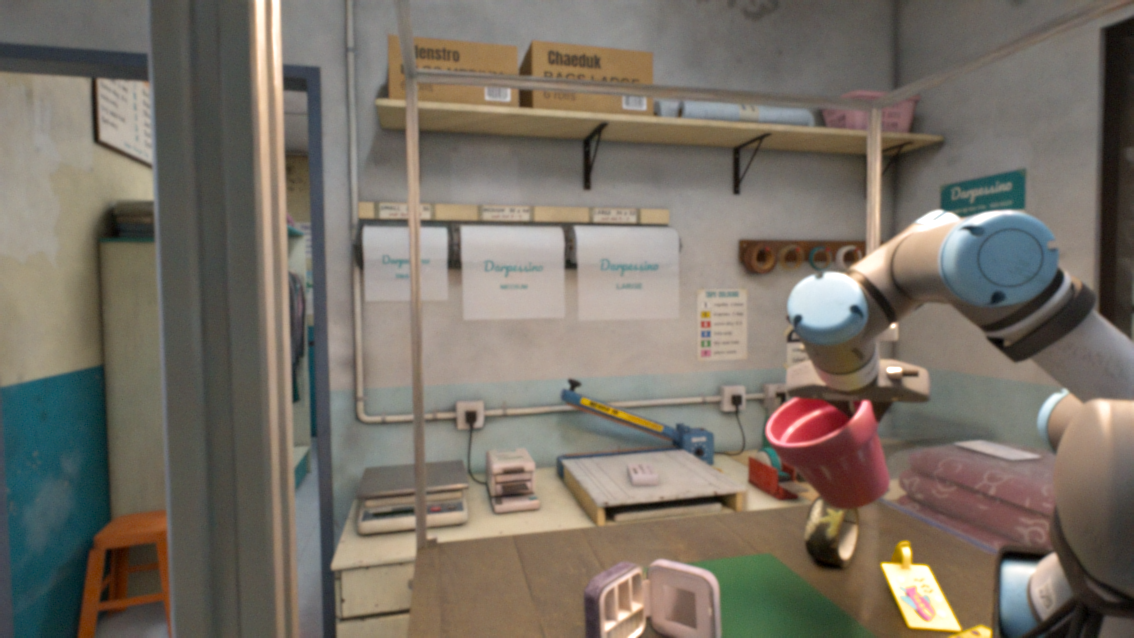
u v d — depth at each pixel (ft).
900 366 1.983
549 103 5.521
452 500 5.055
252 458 0.389
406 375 6.032
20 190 6.717
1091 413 0.777
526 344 6.327
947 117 6.638
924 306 6.998
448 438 6.160
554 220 6.295
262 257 0.388
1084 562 0.774
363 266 5.857
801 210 7.092
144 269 8.451
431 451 6.122
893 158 6.885
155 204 0.373
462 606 2.888
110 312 8.367
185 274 0.376
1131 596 0.817
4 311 6.419
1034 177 5.710
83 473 7.824
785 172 7.020
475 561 3.371
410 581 4.264
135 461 8.512
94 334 8.156
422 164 5.994
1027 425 5.828
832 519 3.187
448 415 6.085
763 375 7.048
